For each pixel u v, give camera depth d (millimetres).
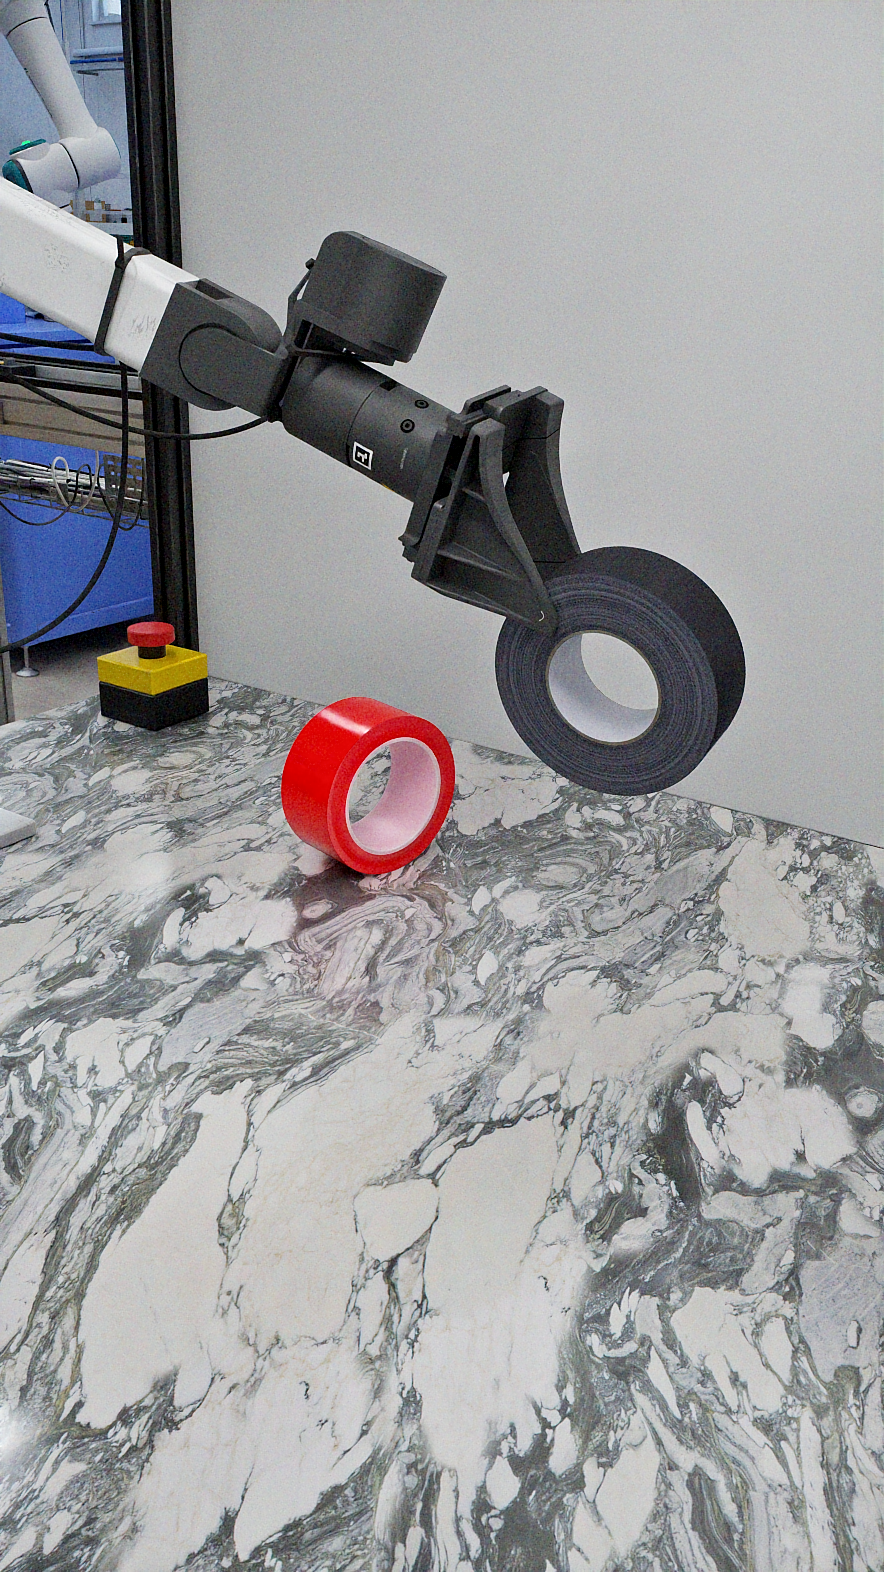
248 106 1147
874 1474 509
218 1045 762
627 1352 561
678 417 1013
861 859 1002
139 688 1212
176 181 1207
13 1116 698
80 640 4160
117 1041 763
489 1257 611
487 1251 614
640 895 942
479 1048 764
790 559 997
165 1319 573
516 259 1050
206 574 1328
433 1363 554
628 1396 540
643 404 1026
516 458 832
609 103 975
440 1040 771
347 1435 520
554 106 998
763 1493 500
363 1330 569
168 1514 487
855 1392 545
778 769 1049
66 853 984
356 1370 550
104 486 2832
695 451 1014
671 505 1037
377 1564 471
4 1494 493
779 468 982
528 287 1051
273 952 859
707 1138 693
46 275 811
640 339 1013
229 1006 799
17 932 875
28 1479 499
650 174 973
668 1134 696
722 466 1005
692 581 790
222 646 1344
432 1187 654
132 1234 620
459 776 1135
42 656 4004
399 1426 525
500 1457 512
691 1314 582
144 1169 662
